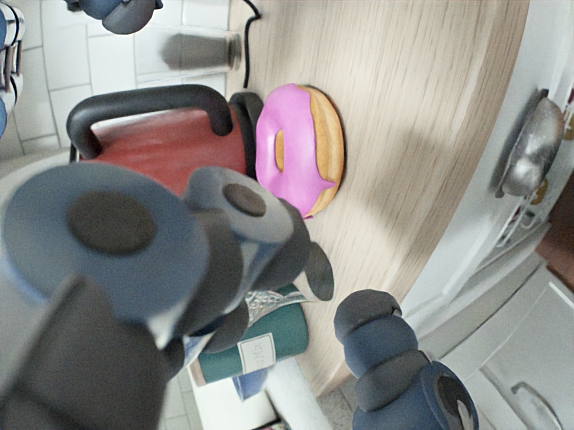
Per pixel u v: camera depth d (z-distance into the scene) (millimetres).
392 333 69
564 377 314
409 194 130
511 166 164
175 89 198
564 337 394
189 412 702
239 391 463
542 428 244
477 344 390
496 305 494
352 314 78
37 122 325
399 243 141
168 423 657
